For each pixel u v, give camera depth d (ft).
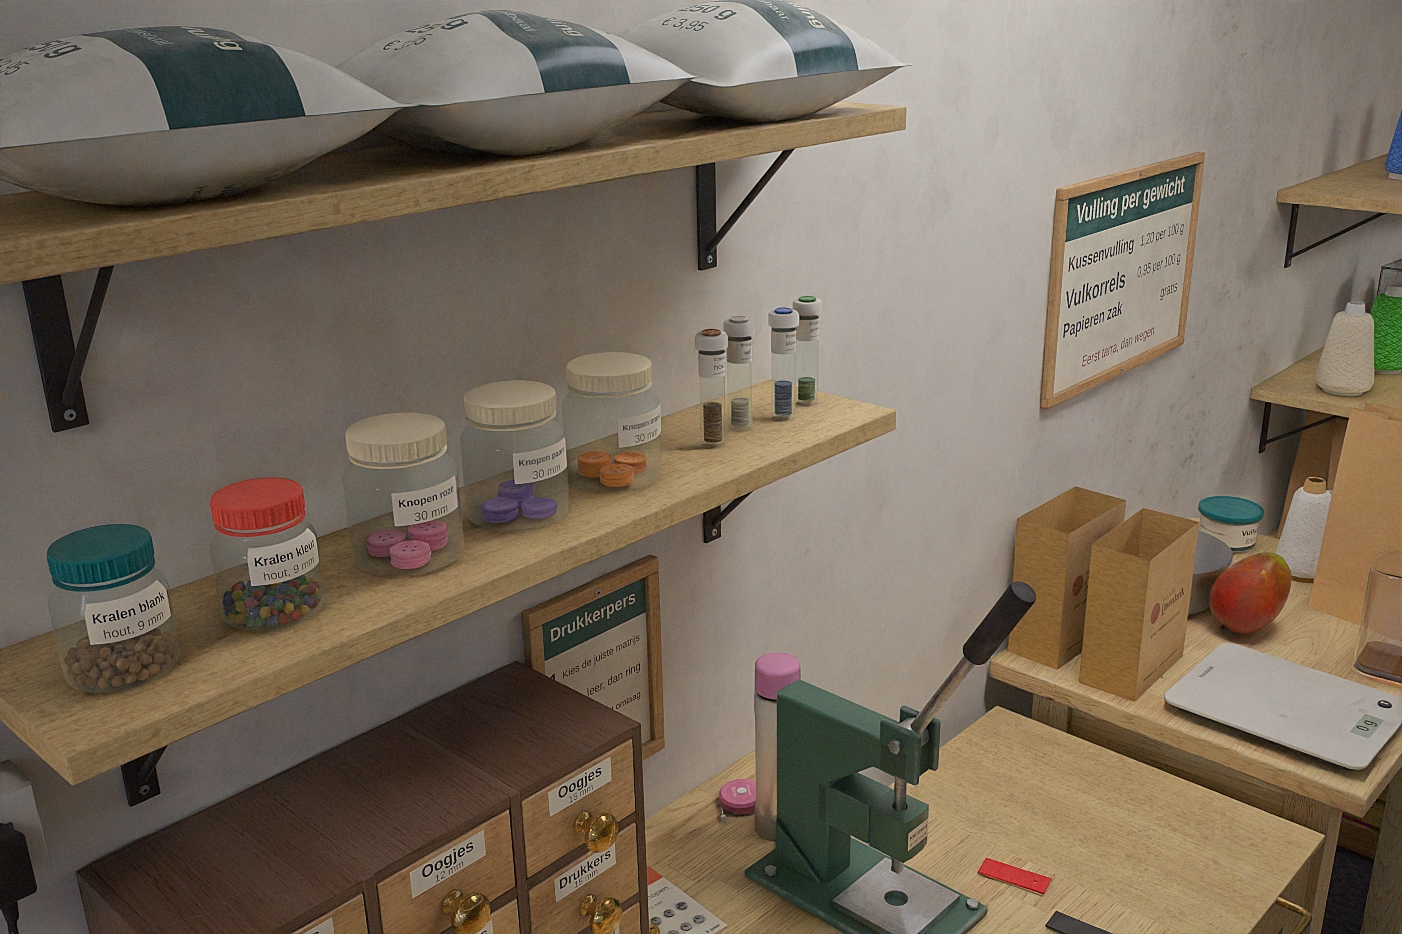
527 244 3.822
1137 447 7.327
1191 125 6.893
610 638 4.439
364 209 2.759
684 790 4.978
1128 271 6.686
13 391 2.867
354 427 3.273
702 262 4.355
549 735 3.734
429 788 3.504
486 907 3.339
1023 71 5.573
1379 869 7.570
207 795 3.457
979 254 5.649
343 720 3.727
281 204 2.619
